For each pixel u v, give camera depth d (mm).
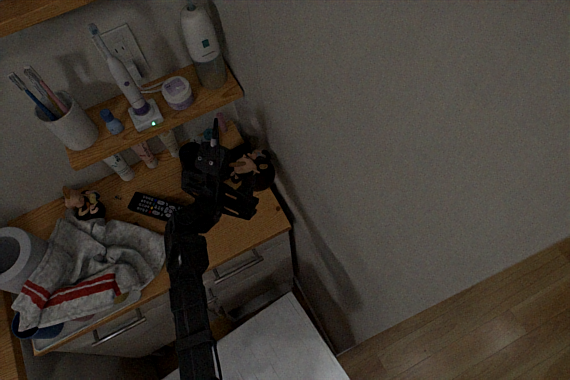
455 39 197
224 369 852
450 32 198
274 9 419
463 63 199
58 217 961
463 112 216
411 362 1531
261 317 893
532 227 207
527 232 212
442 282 340
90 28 569
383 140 321
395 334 1579
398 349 1555
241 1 522
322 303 1200
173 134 944
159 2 686
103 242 903
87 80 747
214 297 1049
